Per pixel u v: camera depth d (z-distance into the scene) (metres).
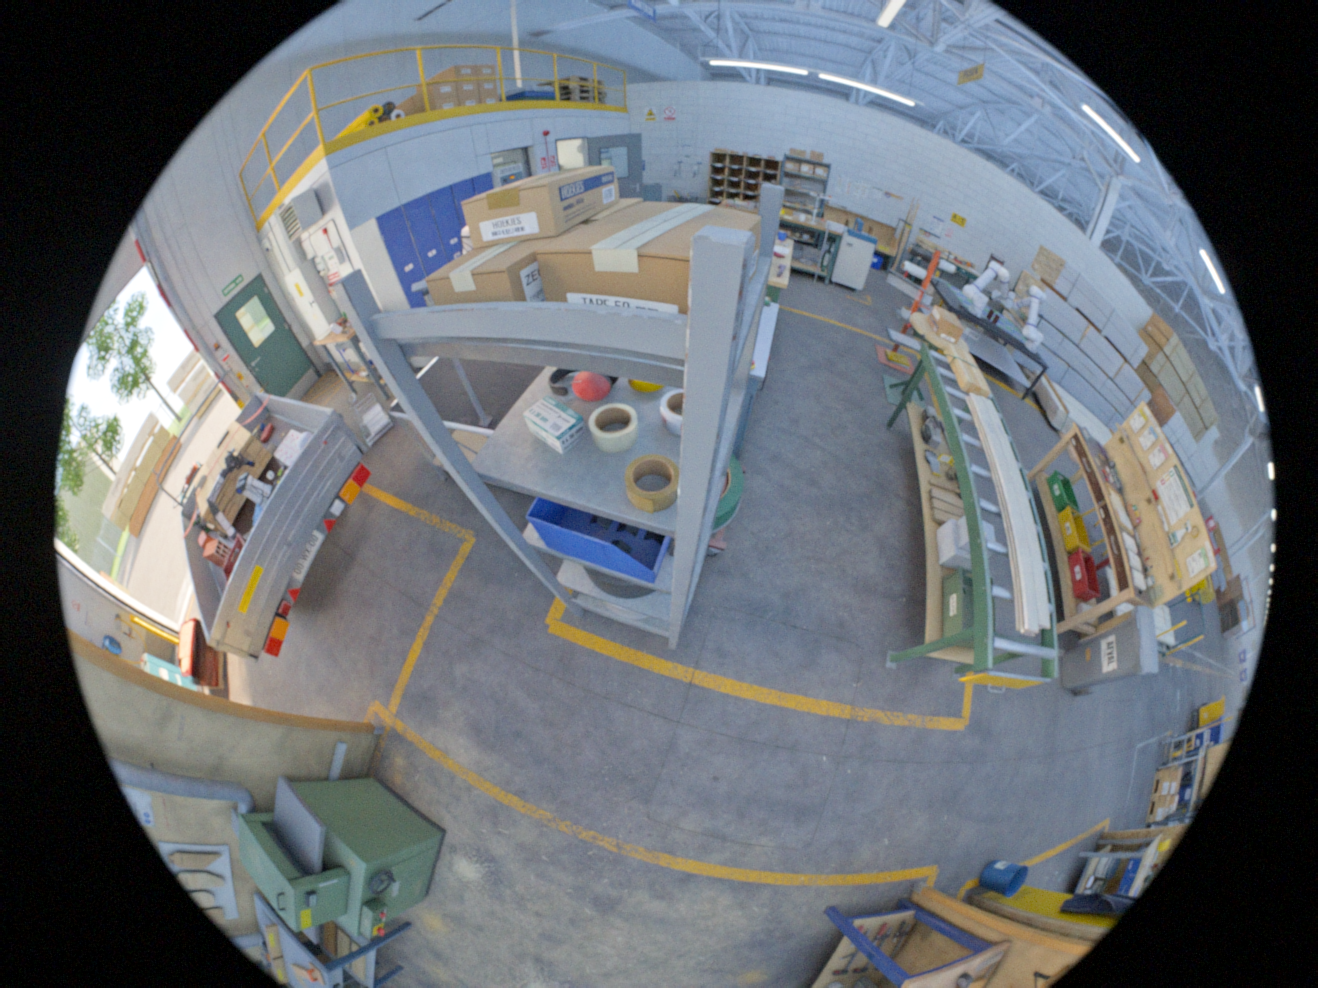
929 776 1.222
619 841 1.176
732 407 0.812
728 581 1.880
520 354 0.376
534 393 0.846
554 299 0.337
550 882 1.014
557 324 0.291
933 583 1.529
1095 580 1.328
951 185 2.892
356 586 1.794
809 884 0.985
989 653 0.873
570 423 0.703
